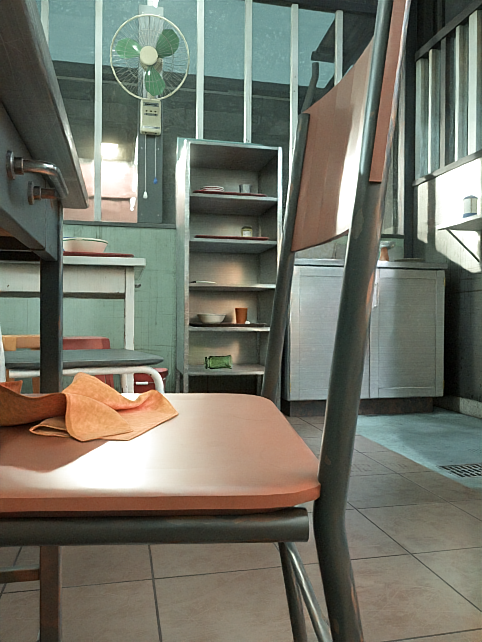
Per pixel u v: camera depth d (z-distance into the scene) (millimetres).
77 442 441
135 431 479
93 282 1769
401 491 1695
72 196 753
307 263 2892
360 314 338
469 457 2118
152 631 929
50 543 324
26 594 1050
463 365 3063
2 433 473
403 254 3602
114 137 5553
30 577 781
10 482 328
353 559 1214
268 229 3157
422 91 3537
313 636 918
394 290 3015
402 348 3030
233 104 5818
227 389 3341
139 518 328
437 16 3724
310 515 1484
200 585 1091
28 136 503
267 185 3182
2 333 3056
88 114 5494
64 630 930
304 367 2906
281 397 3012
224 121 5799
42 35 349
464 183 3060
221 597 1045
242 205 3056
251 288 3033
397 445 2313
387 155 340
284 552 714
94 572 1143
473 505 1571
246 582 1105
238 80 6743
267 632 929
